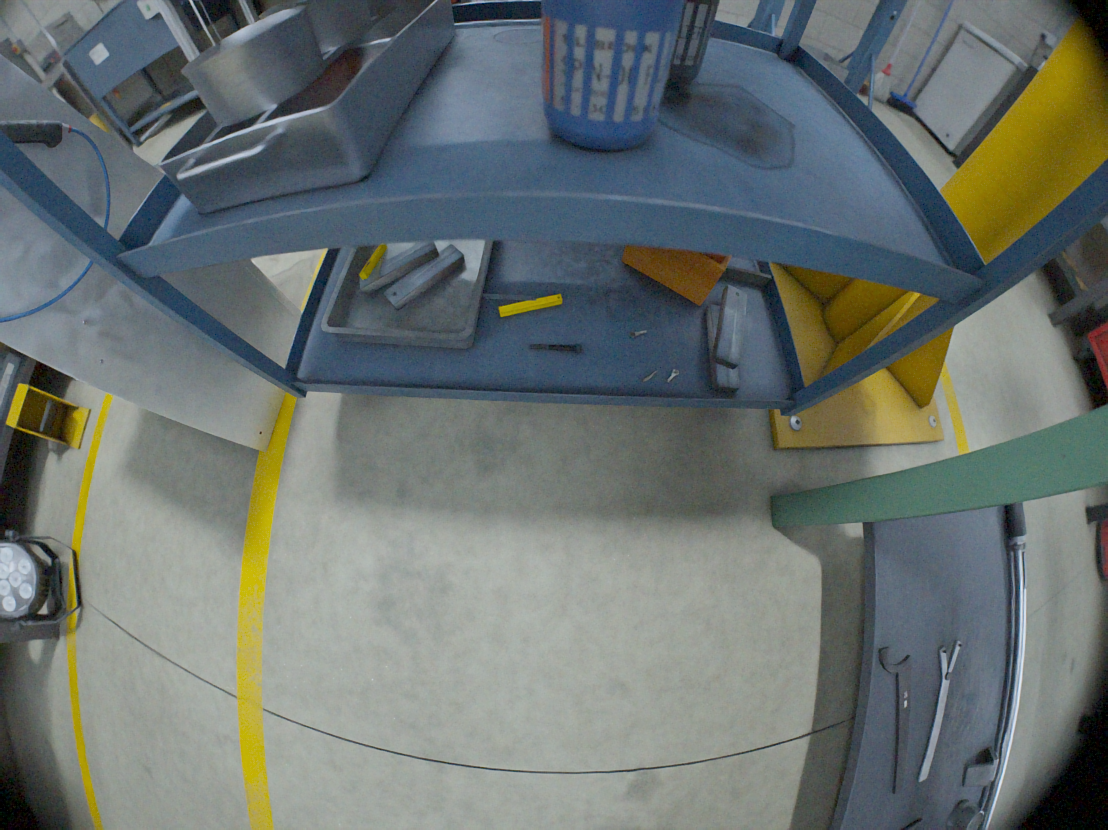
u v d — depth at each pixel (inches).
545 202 7.20
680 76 10.66
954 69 34.28
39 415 22.55
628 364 20.79
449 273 23.62
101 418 26.59
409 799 14.89
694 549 21.56
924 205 8.83
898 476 11.55
